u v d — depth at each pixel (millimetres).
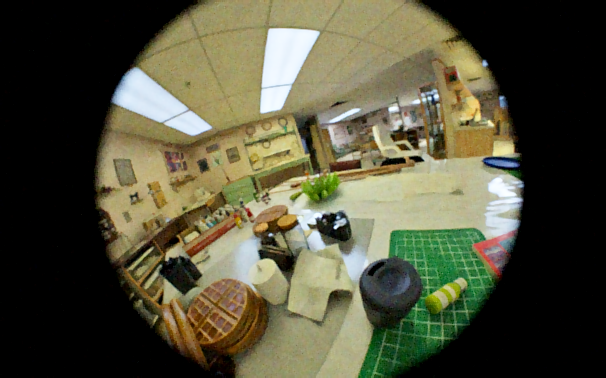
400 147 3645
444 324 90
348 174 1043
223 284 243
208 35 542
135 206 923
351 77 2140
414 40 937
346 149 8660
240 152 3379
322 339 149
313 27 812
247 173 3545
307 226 555
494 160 407
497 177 297
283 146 3780
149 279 627
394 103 5071
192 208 1969
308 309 211
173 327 79
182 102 1183
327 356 118
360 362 96
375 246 340
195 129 2172
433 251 233
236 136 3261
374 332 136
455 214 295
